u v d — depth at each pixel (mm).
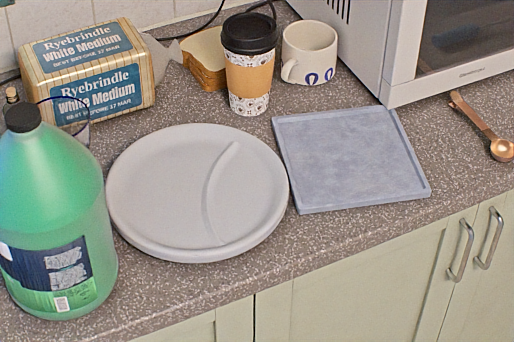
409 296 1392
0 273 1074
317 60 1329
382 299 1353
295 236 1131
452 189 1198
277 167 1180
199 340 1180
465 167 1232
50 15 1367
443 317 1496
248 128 1288
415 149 1259
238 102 1291
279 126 1282
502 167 1233
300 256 1105
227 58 1241
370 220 1153
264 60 1229
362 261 1227
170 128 1234
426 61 1279
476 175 1220
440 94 1356
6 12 1323
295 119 1290
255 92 1269
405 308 1415
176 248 1075
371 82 1322
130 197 1154
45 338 1002
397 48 1216
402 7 1165
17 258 921
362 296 1314
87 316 1028
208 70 1329
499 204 1313
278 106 1327
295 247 1117
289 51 1334
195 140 1237
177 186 1170
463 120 1310
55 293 964
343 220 1153
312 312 1274
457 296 1465
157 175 1186
